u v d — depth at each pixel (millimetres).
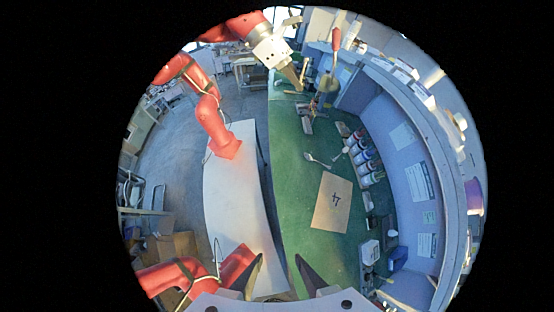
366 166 373
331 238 342
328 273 307
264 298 759
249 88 1420
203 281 94
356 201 405
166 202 641
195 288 71
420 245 289
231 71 1334
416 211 342
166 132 726
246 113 1241
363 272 323
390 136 433
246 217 372
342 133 468
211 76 640
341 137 476
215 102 187
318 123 460
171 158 753
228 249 318
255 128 498
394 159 452
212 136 265
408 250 362
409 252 352
